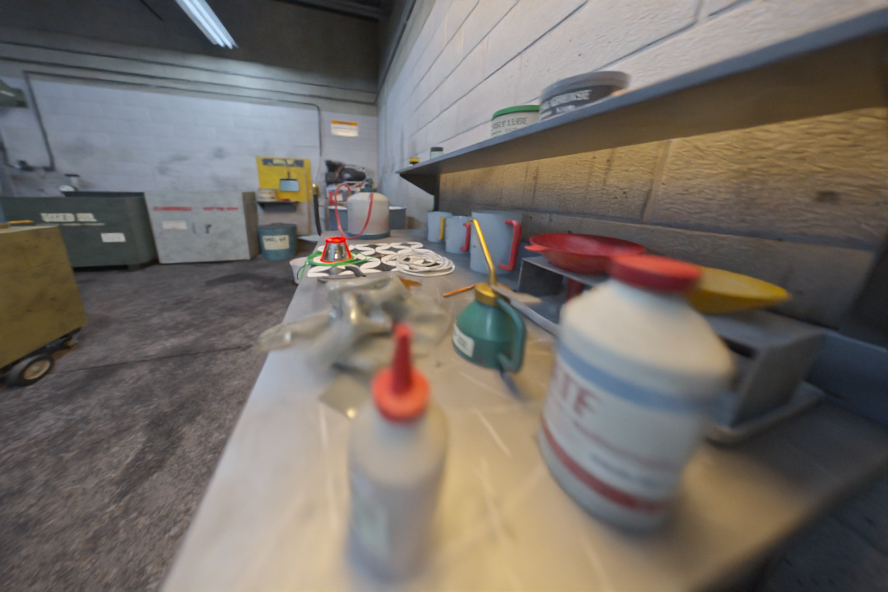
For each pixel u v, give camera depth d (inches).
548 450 7.43
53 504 26.45
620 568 5.47
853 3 9.89
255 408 9.23
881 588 9.71
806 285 11.08
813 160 10.83
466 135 40.41
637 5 16.96
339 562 5.46
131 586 21.16
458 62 42.25
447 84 46.79
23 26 90.87
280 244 116.30
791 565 11.68
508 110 18.05
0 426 34.77
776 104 8.76
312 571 5.33
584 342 6.15
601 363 5.78
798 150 11.18
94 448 32.15
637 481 5.70
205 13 81.75
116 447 32.33
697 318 5.45
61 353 49.99
